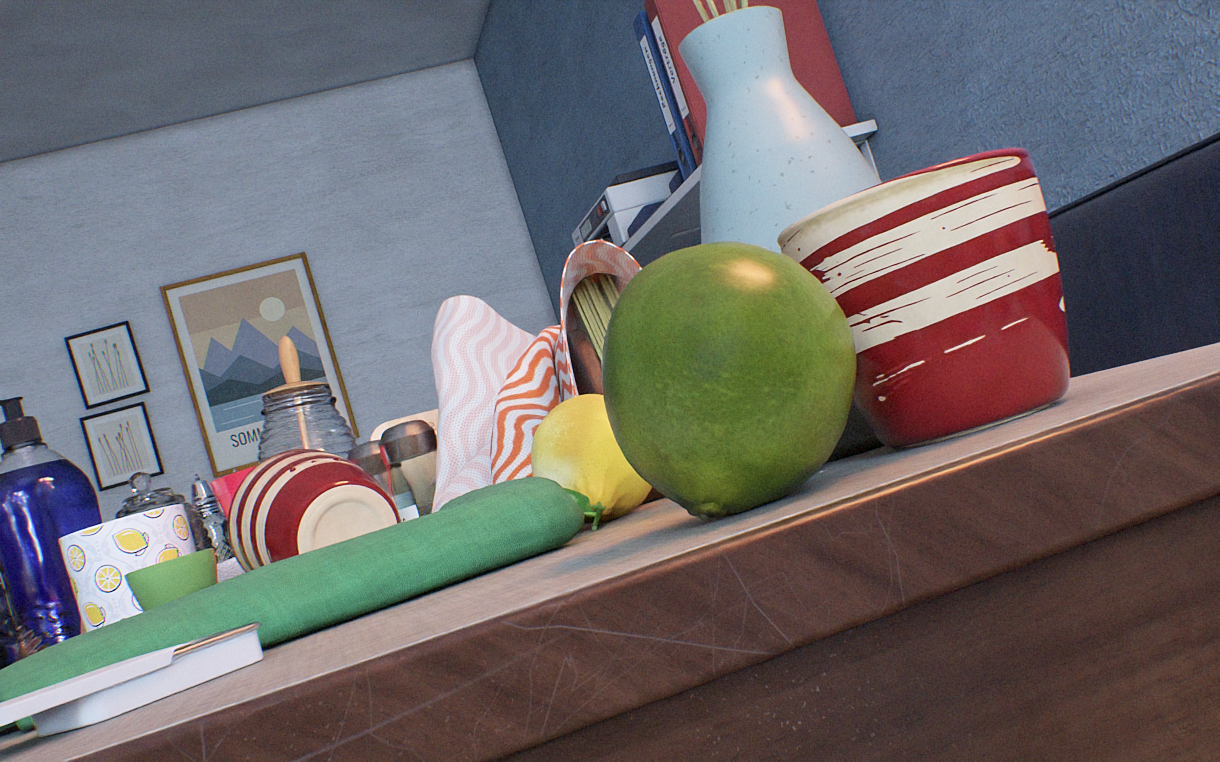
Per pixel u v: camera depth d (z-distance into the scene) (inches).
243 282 184.41
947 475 11.24
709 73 18.74
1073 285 62.39
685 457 12.60
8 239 178.44
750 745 11.38
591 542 16.67
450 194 193.24
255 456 181.42
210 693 11.54
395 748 9.89
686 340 12.47
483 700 10.08
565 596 10.43
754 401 12.32
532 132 175.28
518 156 187.29
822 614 10.80
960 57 74.36
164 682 12.76
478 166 194.81
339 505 24.76
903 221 14.08
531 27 160.38
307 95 190.53
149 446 178.51
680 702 11.30
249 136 187.80
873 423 15.26
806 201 17.60
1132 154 62.91
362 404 186.01
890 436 15.06
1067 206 62.91
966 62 73.94
